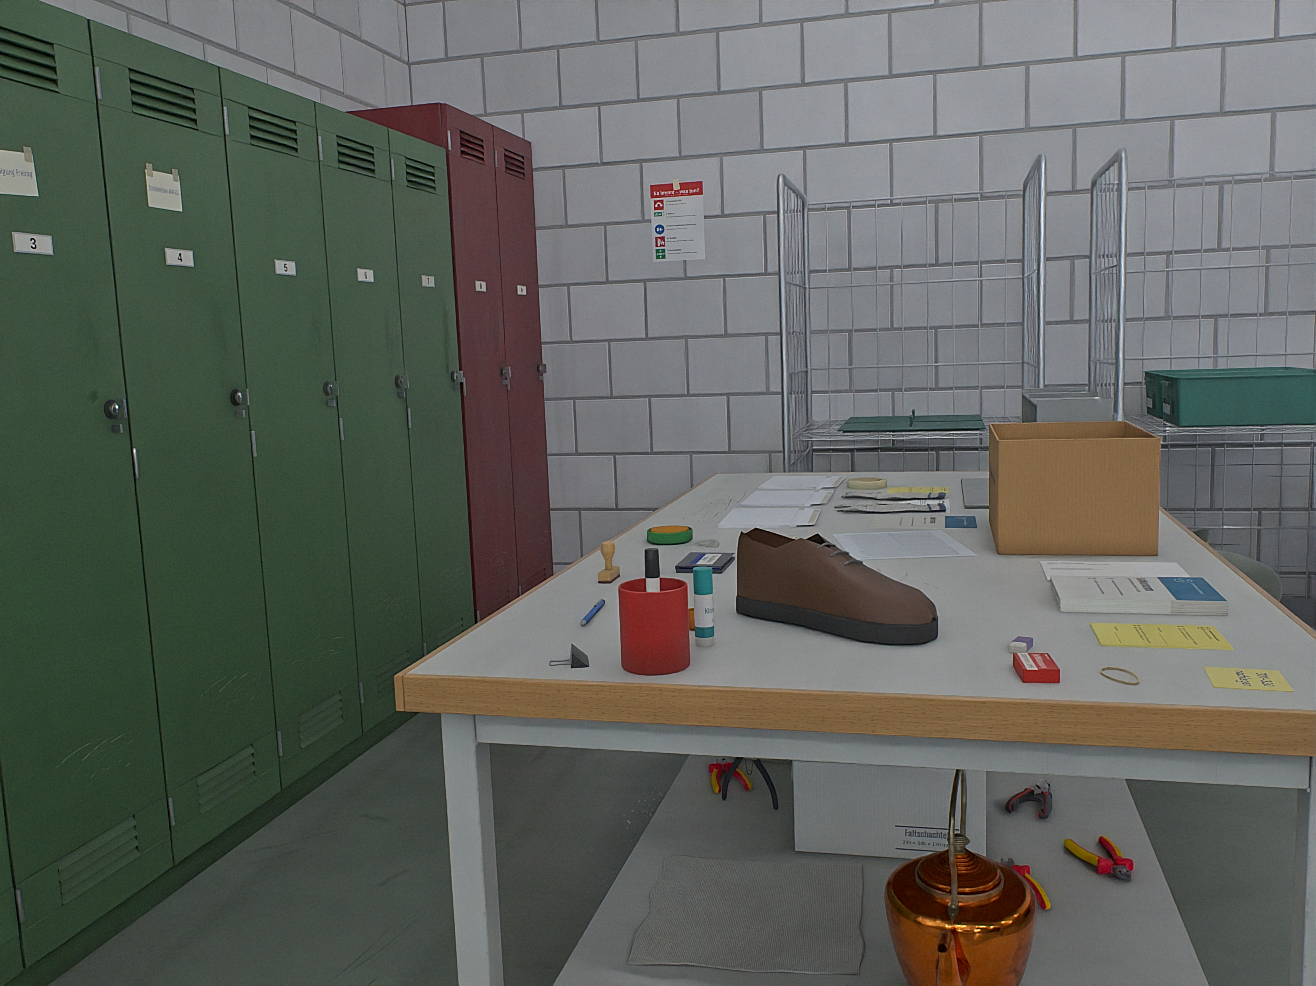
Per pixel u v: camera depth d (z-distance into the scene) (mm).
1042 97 3968
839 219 4199
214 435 2492
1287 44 3759
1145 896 1821
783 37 4159
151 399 2294
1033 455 1899
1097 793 2227
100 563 2153
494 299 4057
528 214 4395
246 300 2609
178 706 2371
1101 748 1198
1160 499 4055
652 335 4439
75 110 2096
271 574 2701
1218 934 2083
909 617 1392
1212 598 1495
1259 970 1963
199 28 3256
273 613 2709
